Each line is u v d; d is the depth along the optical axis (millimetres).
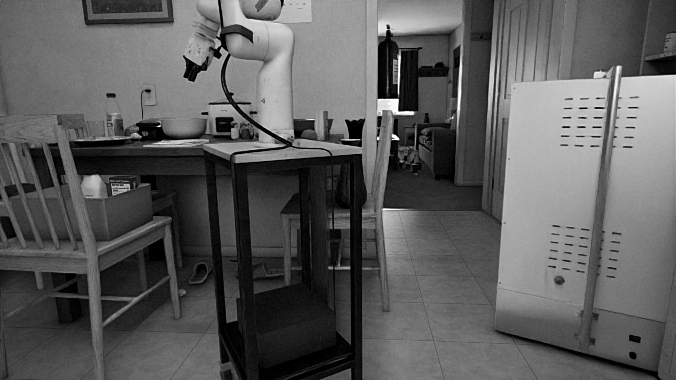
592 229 1324
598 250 1302
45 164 1553
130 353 1471
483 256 2371
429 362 1392
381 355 1435
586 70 2068
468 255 2390
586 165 1301
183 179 2372
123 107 2315
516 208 1436
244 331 900
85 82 2304
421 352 1449
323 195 1484
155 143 1573
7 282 2108
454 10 6434
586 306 1350
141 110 2309
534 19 2430
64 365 1409
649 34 1906
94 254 1235
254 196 2355
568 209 1350
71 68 2295
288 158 895
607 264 1319
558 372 1333
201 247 2436
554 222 1379
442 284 2003
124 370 1375
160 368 1382
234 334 1190
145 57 2247
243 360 1066
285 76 997
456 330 1589
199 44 1450
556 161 1344
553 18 2129
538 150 1366
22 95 2352
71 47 2271
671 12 1880
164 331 1613
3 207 1963
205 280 2090
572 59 2063
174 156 1523
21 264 1284
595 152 1282
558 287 1410
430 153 5333
